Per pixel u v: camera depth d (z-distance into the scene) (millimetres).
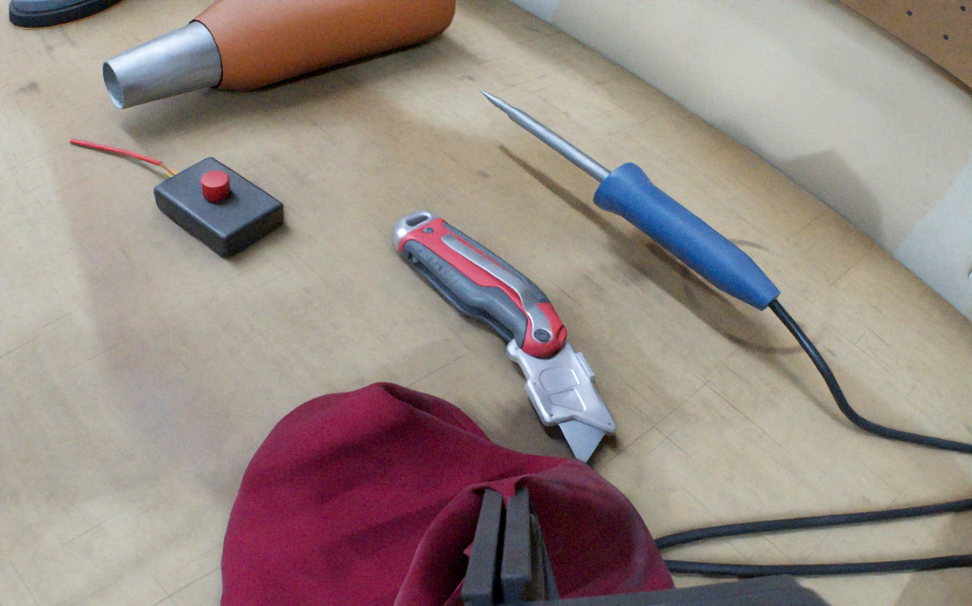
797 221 468
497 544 147
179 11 497
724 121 515
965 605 310
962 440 379
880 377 396
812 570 307
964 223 419
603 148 473
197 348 324
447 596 220
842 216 487
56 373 300
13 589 235
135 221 363
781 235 455
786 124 479
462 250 364
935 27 343
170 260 352
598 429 327
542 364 340
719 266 358
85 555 254
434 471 296
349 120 444
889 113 419
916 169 426
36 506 260
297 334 340
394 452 287
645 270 410
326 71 473
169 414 301
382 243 385
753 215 461
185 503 279
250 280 354
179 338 326
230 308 342
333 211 393
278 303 349
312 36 416
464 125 461
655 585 265
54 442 280
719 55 485
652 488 325
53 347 308
